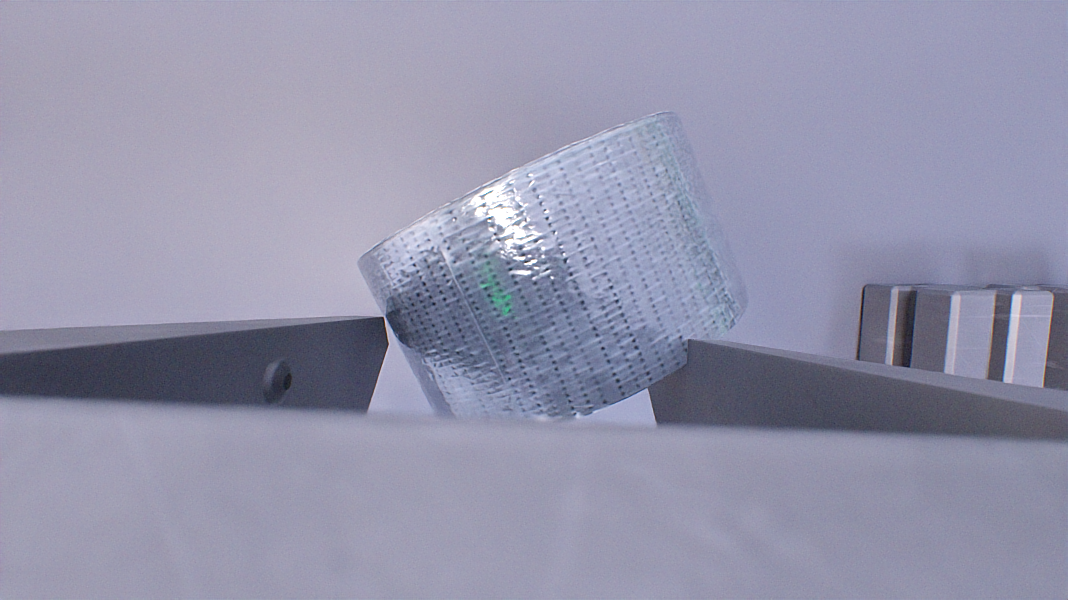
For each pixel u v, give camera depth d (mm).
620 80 176
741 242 188
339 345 83
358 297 173
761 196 187
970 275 201
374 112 167
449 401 103
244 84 162
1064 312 173
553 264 85
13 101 154
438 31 167
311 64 163
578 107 175
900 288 180
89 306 163
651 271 89
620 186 87
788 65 183
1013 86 194
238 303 169
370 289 110
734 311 101
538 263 85
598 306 86
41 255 160
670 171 94
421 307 95
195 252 165
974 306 157
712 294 96
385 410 179
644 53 176
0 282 159
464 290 88
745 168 185
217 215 165
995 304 165
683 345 91
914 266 198
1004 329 163
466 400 98
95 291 163
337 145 167
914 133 191
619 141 87
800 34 182
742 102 182
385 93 167
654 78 177
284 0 160
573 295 86
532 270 85
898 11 185
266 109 163
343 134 167
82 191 159
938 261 199
